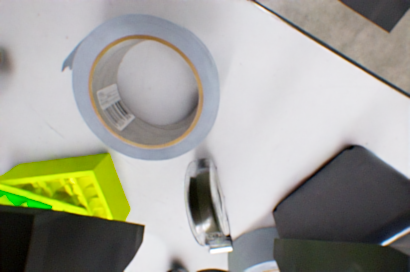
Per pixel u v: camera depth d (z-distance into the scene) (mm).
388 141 214
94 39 146
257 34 181
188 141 173
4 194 208
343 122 208
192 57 148
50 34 188
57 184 238
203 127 167
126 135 179
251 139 219
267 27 179
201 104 160
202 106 161
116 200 233
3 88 209
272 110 207
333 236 169
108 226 87
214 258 290
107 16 181
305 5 908
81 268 74
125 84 202
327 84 195
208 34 183
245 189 243
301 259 93
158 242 282
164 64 194
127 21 141
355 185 181
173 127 205
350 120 207
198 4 175
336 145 218
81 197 225
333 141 216
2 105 216
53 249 62
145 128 203
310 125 211
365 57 978
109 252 89
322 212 190
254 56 188
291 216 216
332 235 170
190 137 171
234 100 204
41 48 193
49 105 214
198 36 184
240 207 254
